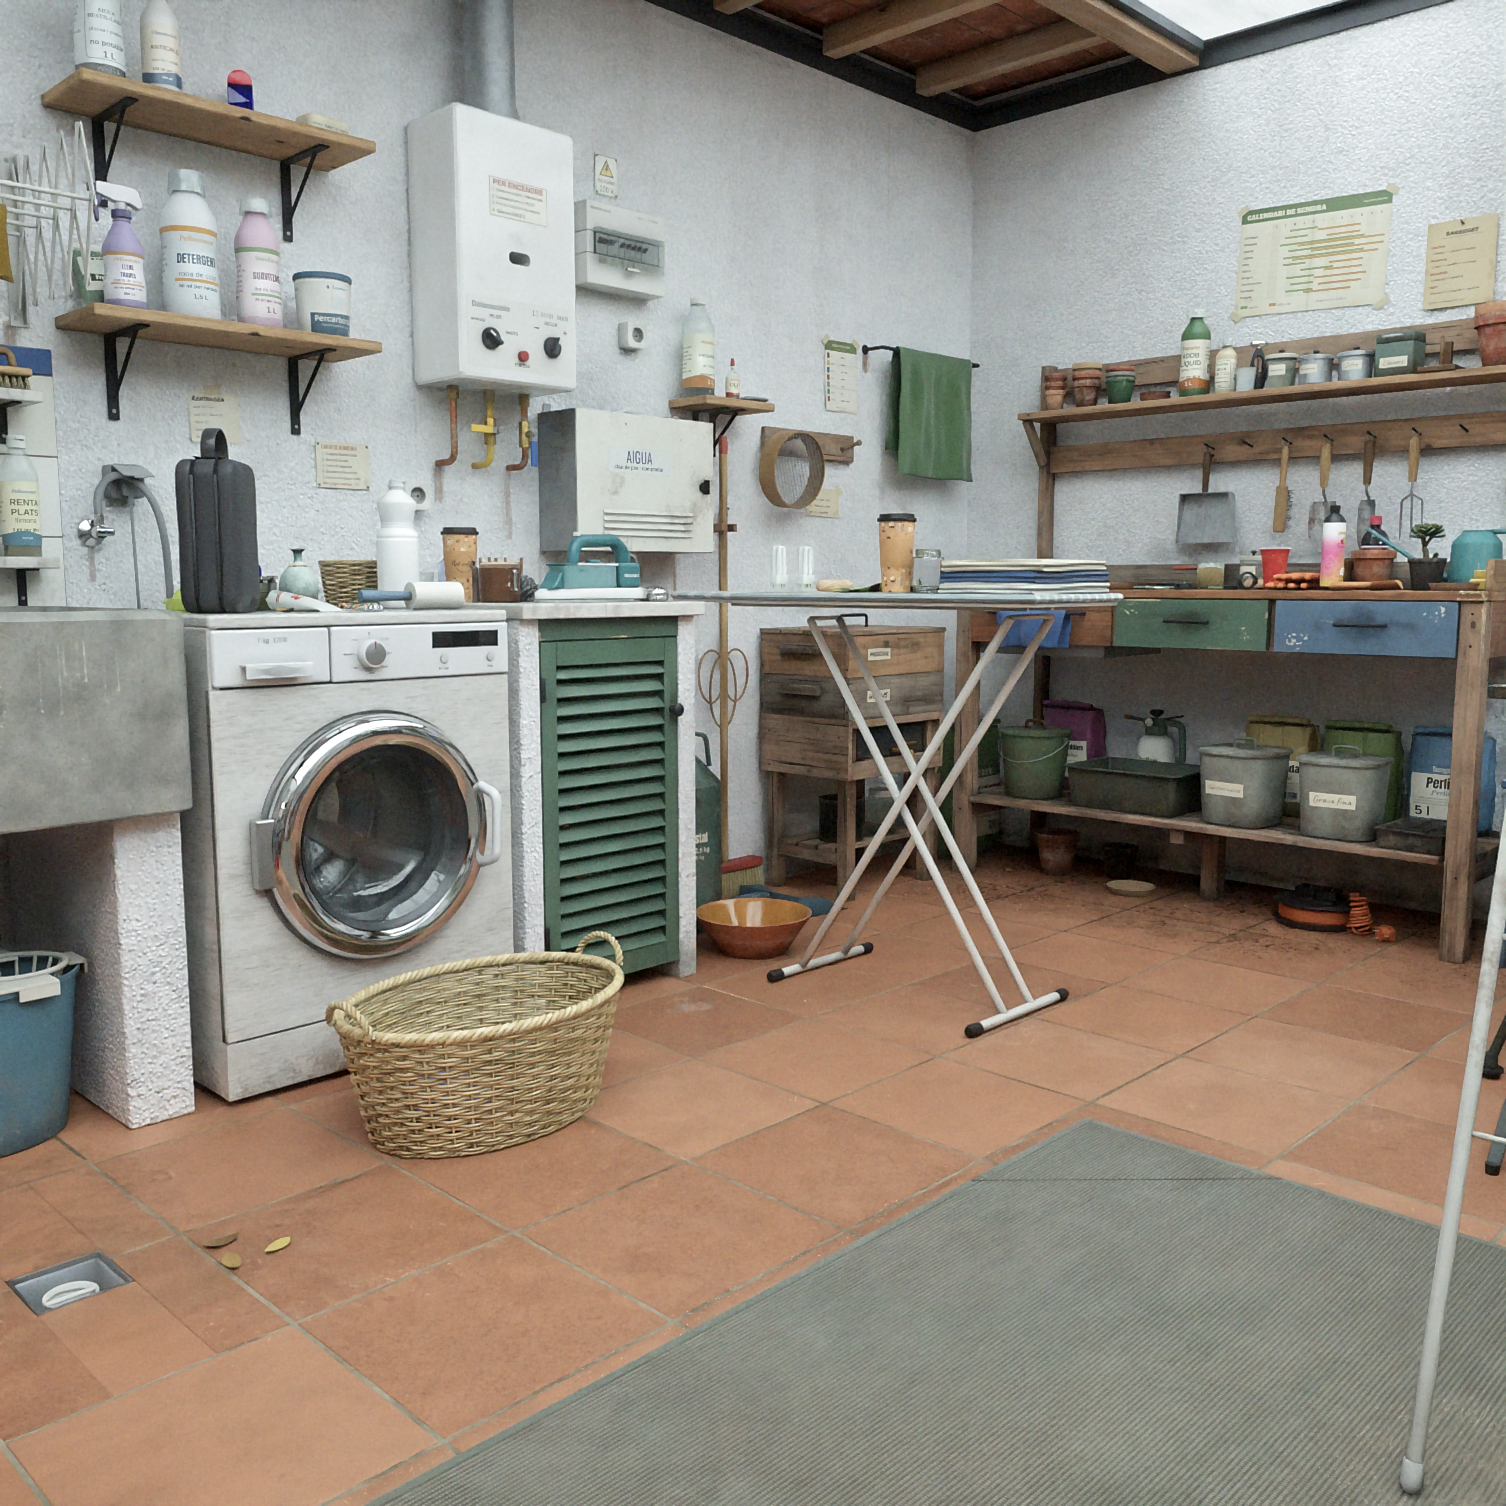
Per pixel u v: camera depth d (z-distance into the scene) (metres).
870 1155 2.161
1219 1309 1.696
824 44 3.919
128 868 2.220
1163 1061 2.582
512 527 3.355
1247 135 3.910
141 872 2.236
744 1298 1.731
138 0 2.631
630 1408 1.494
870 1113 2.331
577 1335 1.647
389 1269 1.805
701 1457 1.410
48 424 2.569
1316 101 3.769
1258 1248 1.850
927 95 4.263
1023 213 4.441
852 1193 2.027
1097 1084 2.464
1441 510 3.636
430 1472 1.386
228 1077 2.340
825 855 3.900
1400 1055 2.613
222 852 2.295
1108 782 3.890
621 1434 1.449
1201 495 4.031
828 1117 2.314
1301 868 3.985
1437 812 3.532
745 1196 2.018
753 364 3.902
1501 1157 2.094
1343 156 3.733
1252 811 3.601
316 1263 1.821
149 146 2.668
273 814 2.327
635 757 2.973
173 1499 1.353
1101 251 4.260
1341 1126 2.274
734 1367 1.572
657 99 3.568
